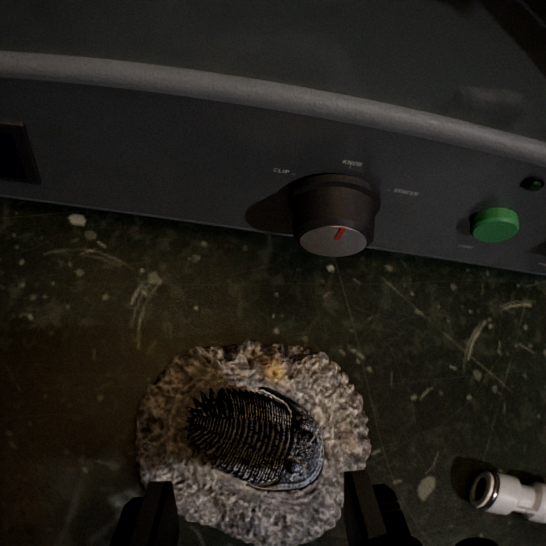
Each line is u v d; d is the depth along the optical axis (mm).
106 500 209
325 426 217
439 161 186
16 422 215
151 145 192
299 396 220
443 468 234
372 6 187
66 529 202
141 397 228
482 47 189
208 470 204
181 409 212
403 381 247
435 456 236
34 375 224
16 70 160
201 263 254
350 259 266
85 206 236
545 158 178
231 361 224
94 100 171
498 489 216
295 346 235
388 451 234
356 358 248
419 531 222
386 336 254
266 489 205
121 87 166
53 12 165
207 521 202
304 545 214
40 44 160
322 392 223
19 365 224
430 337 257
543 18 205
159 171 207
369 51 177
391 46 180
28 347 228
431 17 190
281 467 206
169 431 208
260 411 213
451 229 228
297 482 207
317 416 218
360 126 174
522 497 218
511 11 202
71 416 220
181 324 242
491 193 200
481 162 184
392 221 226
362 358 249
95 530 204
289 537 202
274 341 246
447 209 214
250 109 171
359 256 268
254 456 206
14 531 197
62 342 231
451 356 255
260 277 256
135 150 196
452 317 263
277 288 255
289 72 168
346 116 171
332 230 196
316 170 199
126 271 247
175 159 199
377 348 252
